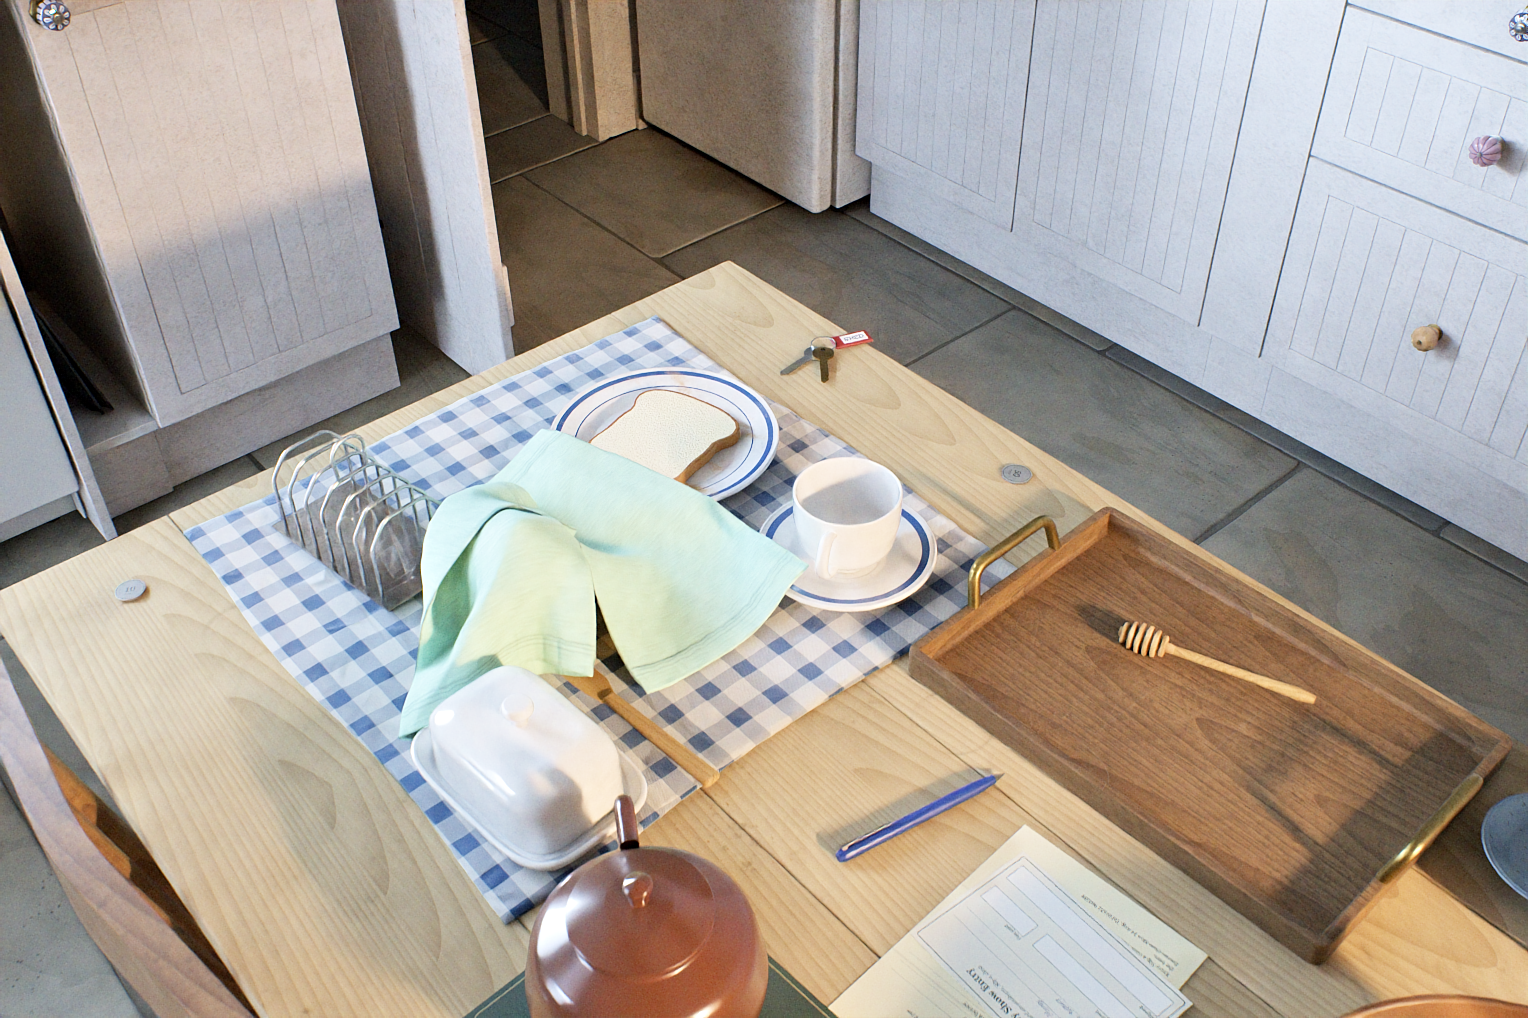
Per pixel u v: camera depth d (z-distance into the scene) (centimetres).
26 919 190.0
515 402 143.5
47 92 205.3
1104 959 97.1
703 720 112.8
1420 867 102.4
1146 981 95.8
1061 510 131.1
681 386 143.1
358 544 120.4
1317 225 233.2
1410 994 95.1
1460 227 215.2
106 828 111.8
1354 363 239.0
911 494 132.6
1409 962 96.8
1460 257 217.2
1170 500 249.4
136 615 122.5
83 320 251.4
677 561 125.6
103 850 104.7
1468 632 225.4
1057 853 103.5
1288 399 258.6
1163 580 123.4
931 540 125.2
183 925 112.9
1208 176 245.0
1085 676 115.3
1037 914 99.7
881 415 141.9
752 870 102.8
